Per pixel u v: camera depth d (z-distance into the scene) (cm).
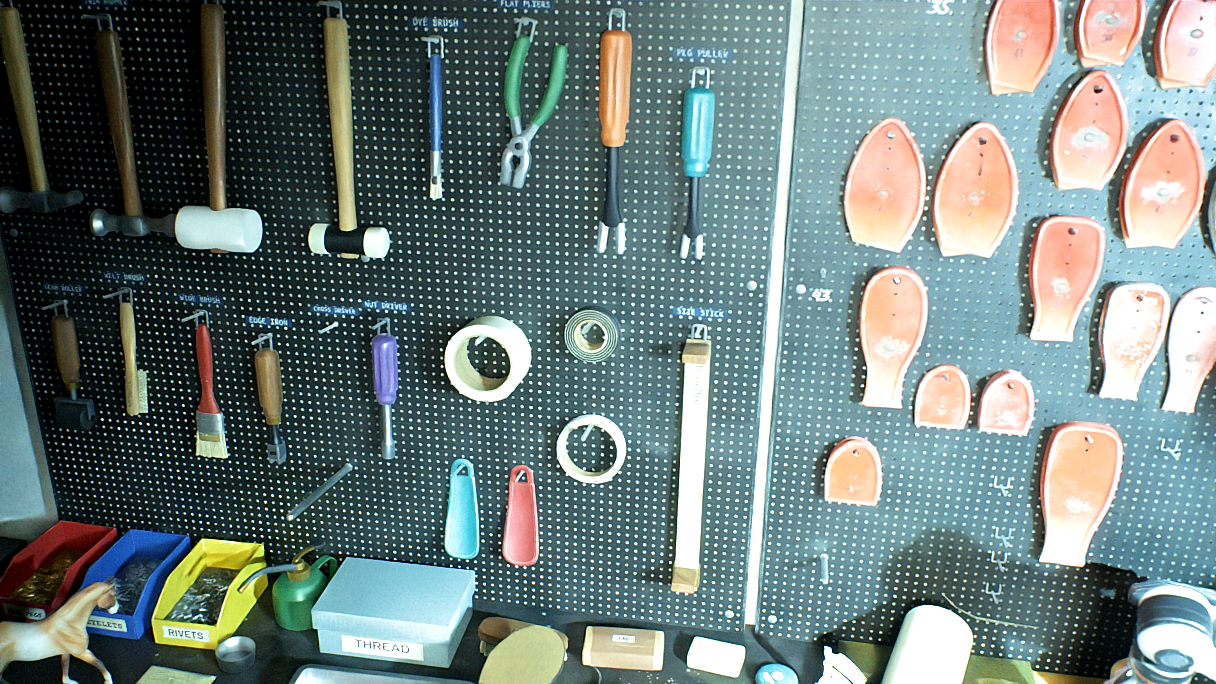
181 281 156.2
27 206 153.1
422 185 143.9
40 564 170.0
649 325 145.3
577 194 140.4
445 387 154.7
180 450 167.5
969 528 147.7
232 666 151.2
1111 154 124.5
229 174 148.5
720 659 152.5
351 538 167.7
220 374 160.9
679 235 139.9
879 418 144.2
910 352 137.5
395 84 139.5
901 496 147.8
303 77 141.4
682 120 134.4
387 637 152.6
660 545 157.8
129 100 147.2
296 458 164.0
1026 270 133.4
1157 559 144.3
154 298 158.1
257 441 164.2
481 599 167.4
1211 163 125.0
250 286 154.4
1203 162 123.0
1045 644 152.2
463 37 135.6
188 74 144.2
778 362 143.8
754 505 155.9
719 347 144.8
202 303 156.9
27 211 156.6
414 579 160.1
